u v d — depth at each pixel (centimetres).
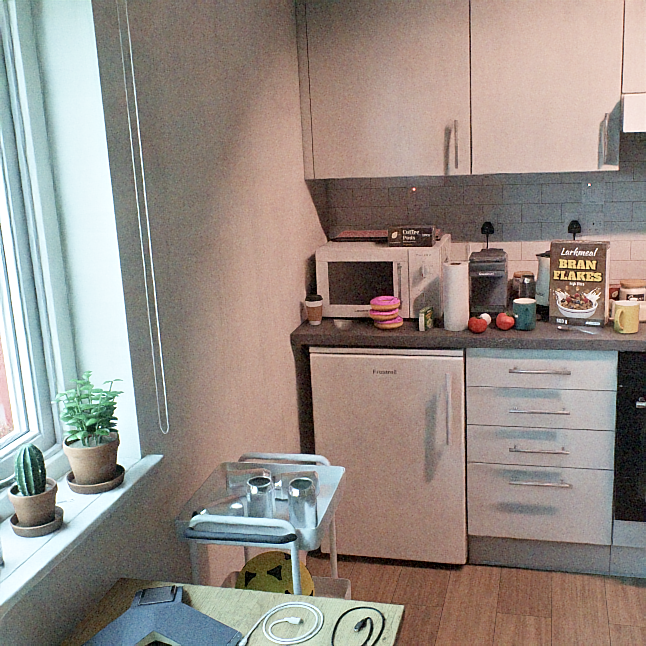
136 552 196.1
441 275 314.0
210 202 235.3
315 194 339.0
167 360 210.4
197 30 225.1
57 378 190.7
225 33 244.2
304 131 318.2
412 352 299.4
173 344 213.6
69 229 187.5
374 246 319.4
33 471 162.0
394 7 299.4
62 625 166.6
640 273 332.0
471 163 308.8
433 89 302.9
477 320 294.1
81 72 177.7
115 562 186.6
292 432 313.5
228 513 200.2
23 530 161.9
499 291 316.0
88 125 180.3
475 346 292.6
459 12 294.5
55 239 186.5
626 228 329.2
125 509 190.7
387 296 310.4
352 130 313.6
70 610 169.3
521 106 297.0
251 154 266.6
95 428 180.8
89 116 179.7
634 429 283.9
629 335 284.5
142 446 198.2
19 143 177.3
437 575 315.2
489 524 309.7
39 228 182.4
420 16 298.0
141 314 196.7
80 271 189.4
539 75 293.1
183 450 220.4
